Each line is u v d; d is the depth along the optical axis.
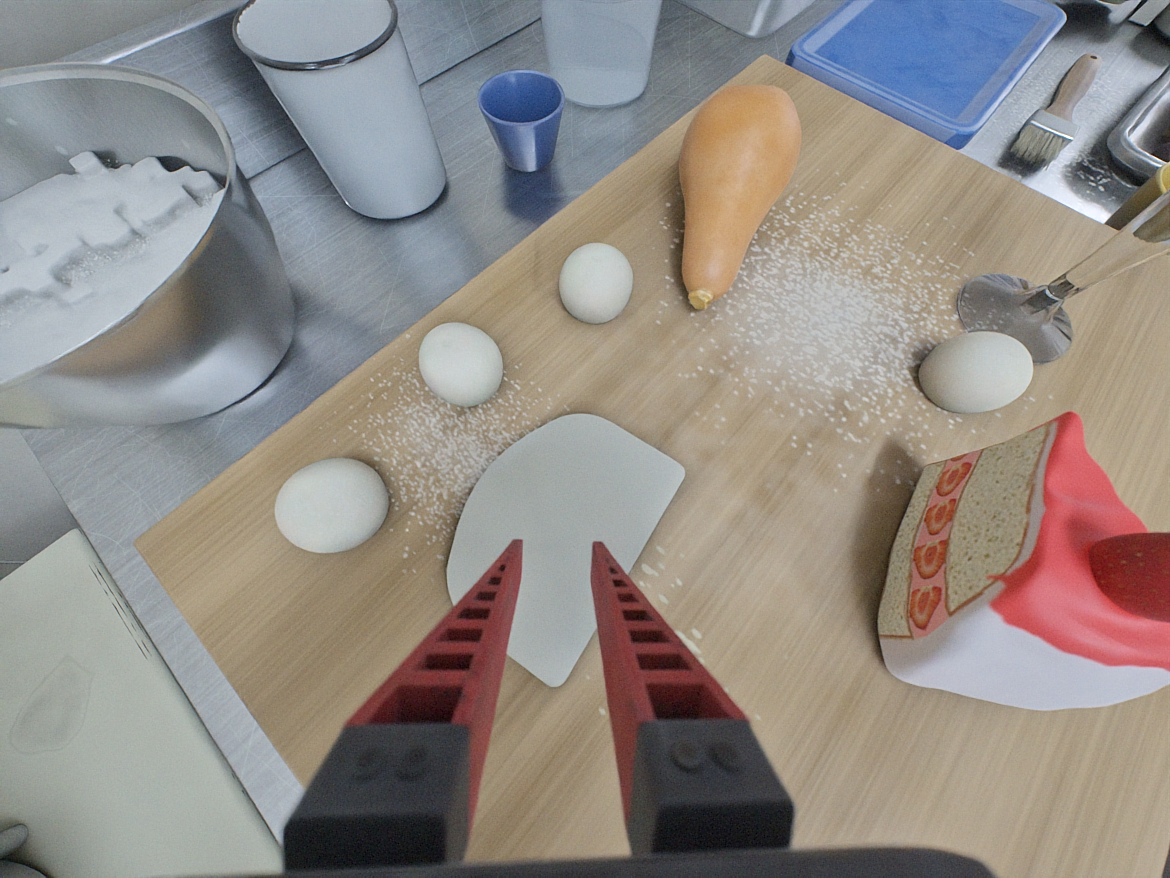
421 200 0.275
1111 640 0.110
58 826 0.262
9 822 0.262
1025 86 0.352
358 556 0.175
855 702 0.159
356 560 0.174
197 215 0.211
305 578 0.171
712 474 0.192
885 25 0.362
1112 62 0.367
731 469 0.193
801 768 0.151
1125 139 0.301
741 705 0.158
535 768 0.150
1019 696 0.138
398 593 0.170
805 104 0.292
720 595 0.172
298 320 0.251
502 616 0.087
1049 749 0.155
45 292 0.188
